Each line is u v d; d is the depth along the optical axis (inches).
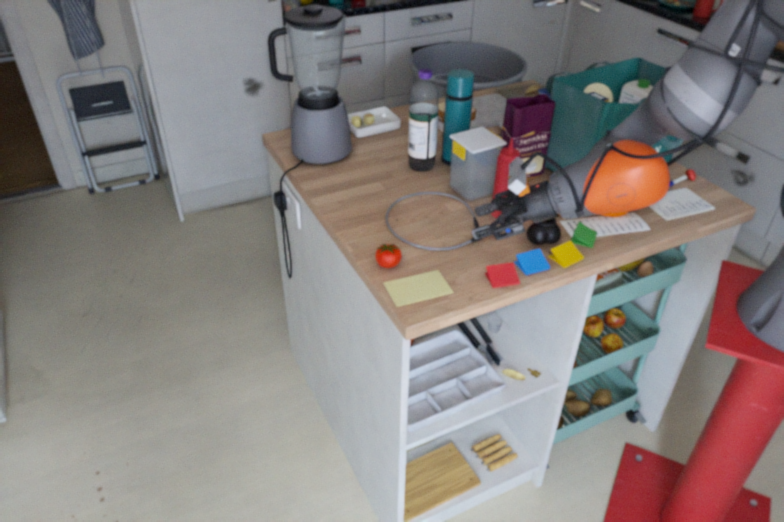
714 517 68.53
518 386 67.15
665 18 116.27
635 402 85.63
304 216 68.61
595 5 130.30
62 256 115.37
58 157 129.08
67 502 76.86
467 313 51.91
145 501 77.05
